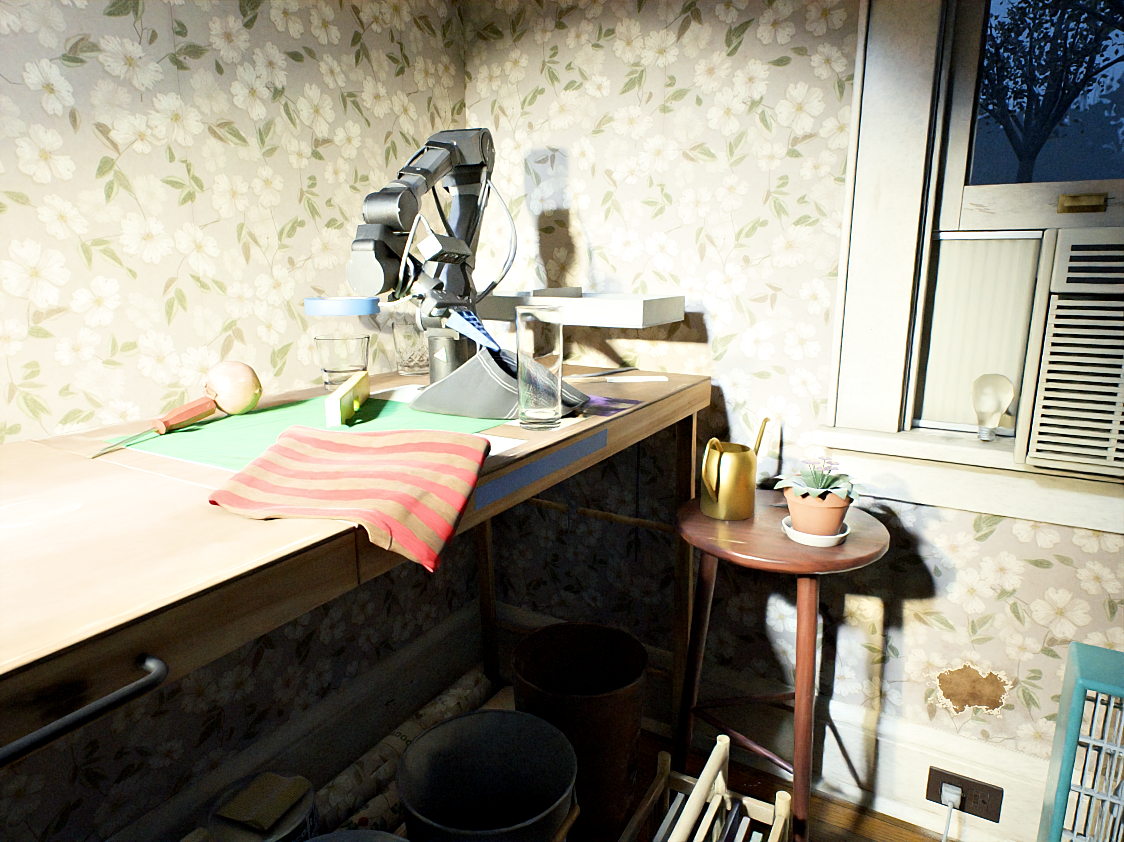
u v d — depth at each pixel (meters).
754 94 1.257
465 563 1.745
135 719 1.068
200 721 1.163
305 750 1.338
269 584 0.523
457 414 0.975
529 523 1.685
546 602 1.703
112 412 0.992
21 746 0.364
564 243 1.501
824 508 1.037
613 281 1.460
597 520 1.587
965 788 1.269
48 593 0.470
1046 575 1.166
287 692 1.312
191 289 1.071
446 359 1.166
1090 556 1.130
